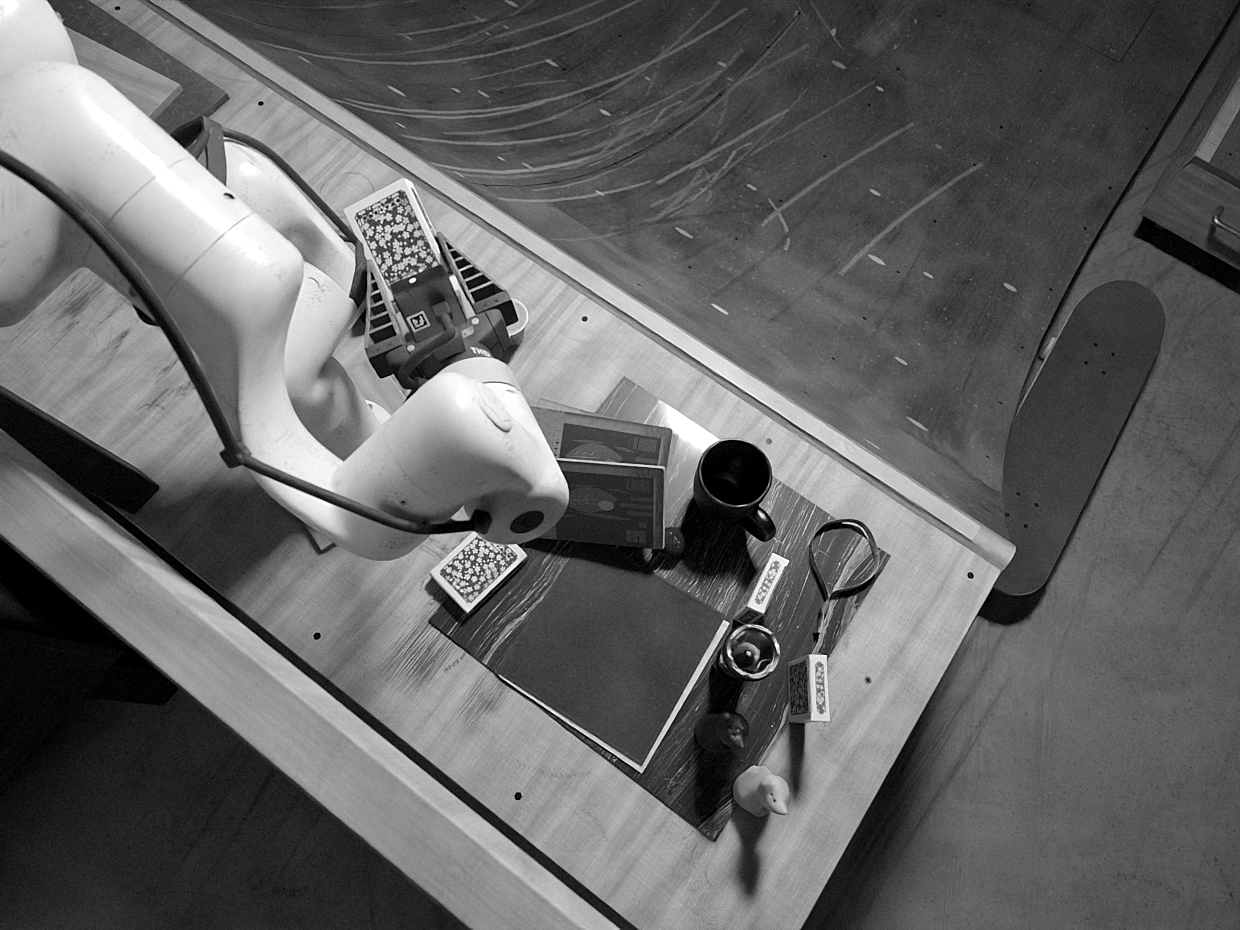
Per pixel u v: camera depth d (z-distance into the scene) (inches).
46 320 41.20
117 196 16.44
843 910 58.52
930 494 39.80
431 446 19.49
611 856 34.14
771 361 47.44
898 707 36.65
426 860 16.34
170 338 16.07
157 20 47.89
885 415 49.40
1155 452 71.53
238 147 25.60
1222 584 67.79
